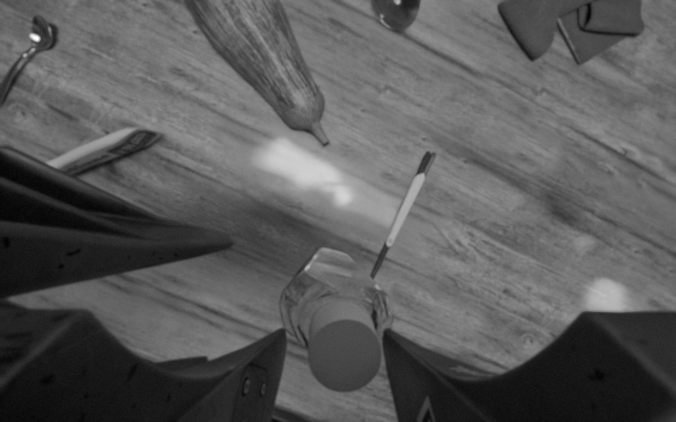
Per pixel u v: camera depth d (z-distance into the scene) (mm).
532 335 431
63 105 363
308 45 374
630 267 430
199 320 398
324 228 397
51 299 383
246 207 388
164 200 381
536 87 398
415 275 411
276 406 416
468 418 54
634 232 426
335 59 378
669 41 403
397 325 416
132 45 362
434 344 422
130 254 73
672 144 417
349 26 375
